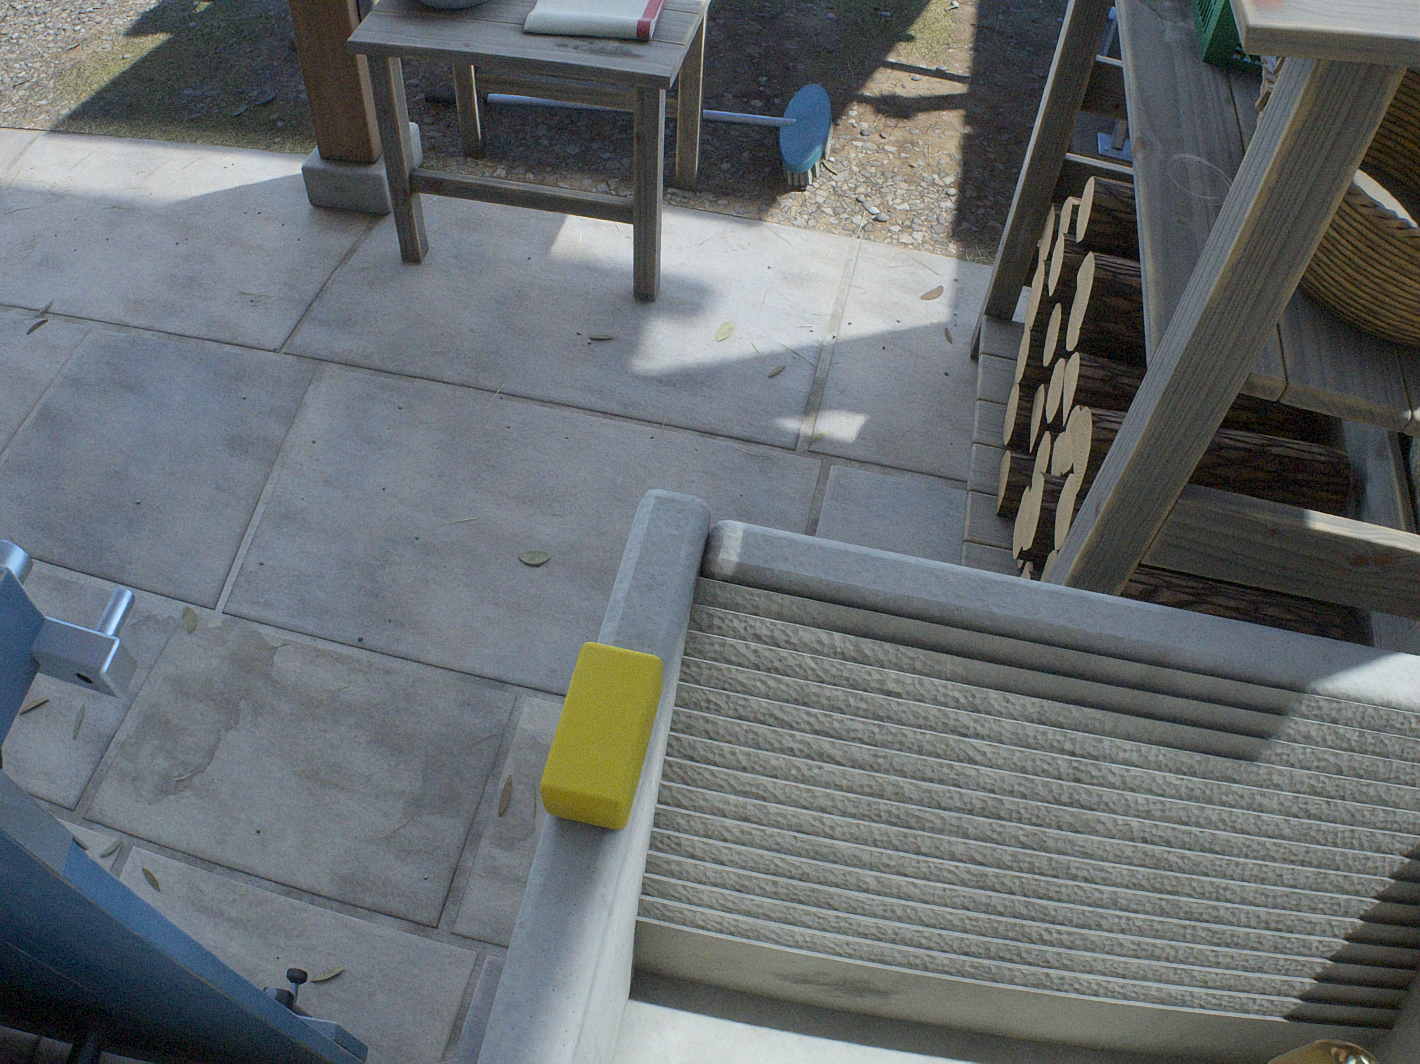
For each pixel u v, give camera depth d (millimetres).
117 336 1904
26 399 1808
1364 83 537
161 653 1561
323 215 2111
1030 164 1648
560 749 638
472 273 2037
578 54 1637
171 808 1426
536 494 1767
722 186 2222
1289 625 1180
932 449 1872
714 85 2426
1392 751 766
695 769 807
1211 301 683
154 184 2152
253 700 1530
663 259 2087
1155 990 806
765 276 2079
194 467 1751
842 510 1789
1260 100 815
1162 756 779
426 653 1596
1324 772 776
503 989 597
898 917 817
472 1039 1296
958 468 1853
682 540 772
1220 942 800
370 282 2011
